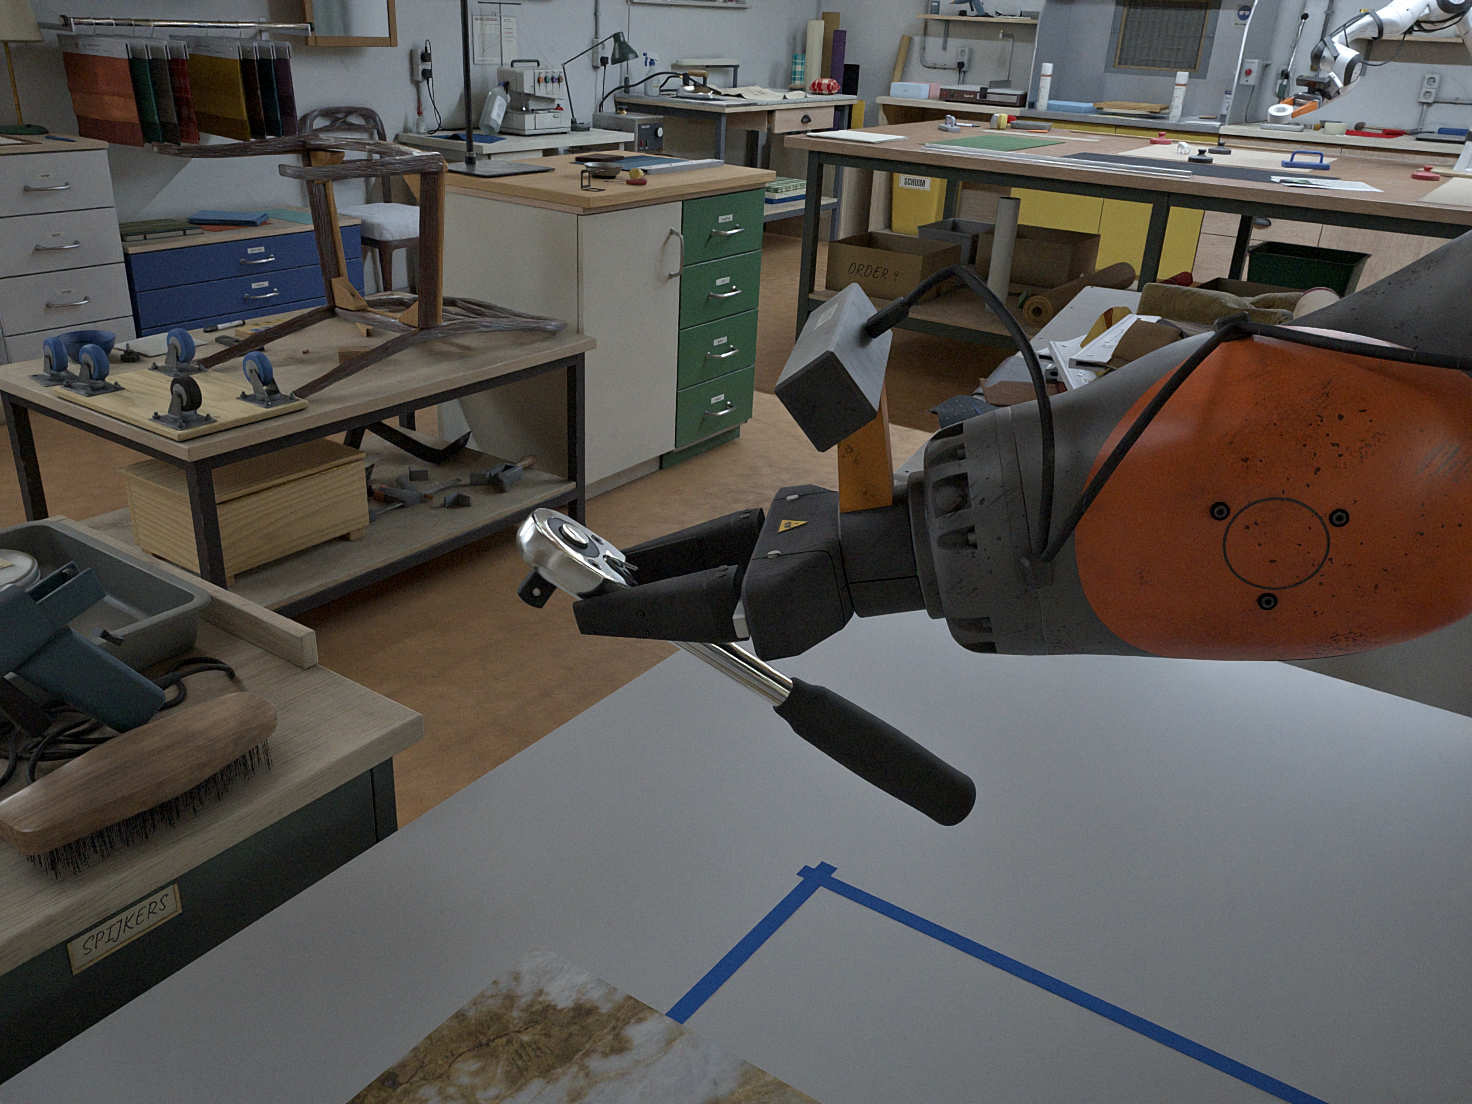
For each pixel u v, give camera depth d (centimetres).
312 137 288.2
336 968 70.5
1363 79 652.5
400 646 280.6
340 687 94.5
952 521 46.8
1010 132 550.9
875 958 73.2
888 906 77.4
